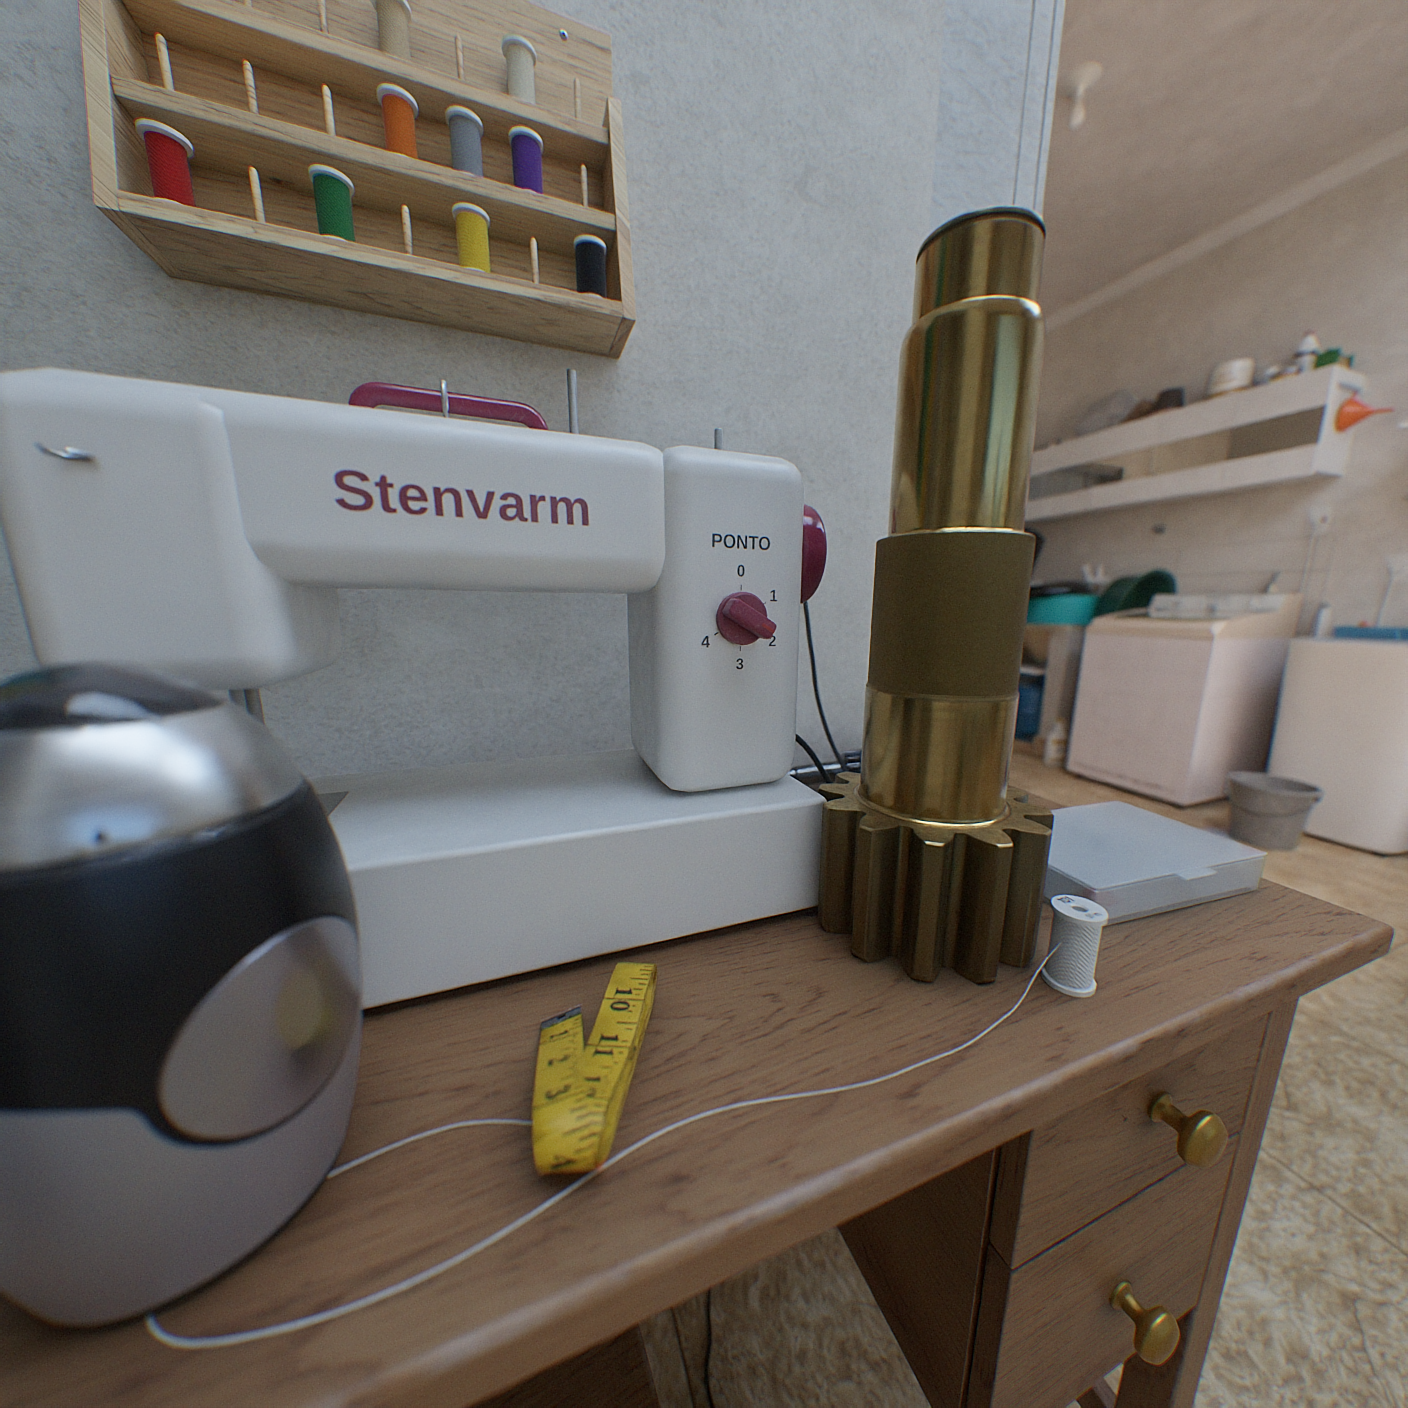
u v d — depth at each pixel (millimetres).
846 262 617
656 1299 176
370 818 311
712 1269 183
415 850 272
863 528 693
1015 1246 315
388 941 268
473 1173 200
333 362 464
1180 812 2621
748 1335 723
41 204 386
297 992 165
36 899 125
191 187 367
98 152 342
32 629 222
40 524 214
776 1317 742
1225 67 2028
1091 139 2345
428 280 416
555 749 599
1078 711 3089
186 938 141
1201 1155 315
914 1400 666
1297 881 1963
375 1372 148
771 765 362
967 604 286
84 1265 142
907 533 301
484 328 488
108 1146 136
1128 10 1839
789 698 359
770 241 581
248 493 238
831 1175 201
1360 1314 753
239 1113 154
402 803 335
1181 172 2516
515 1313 161
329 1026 178
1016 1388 349
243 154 394
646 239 536
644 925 321
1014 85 653
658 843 314
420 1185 196
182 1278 158
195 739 152
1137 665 2779
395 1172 200
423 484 262
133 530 224
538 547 286
